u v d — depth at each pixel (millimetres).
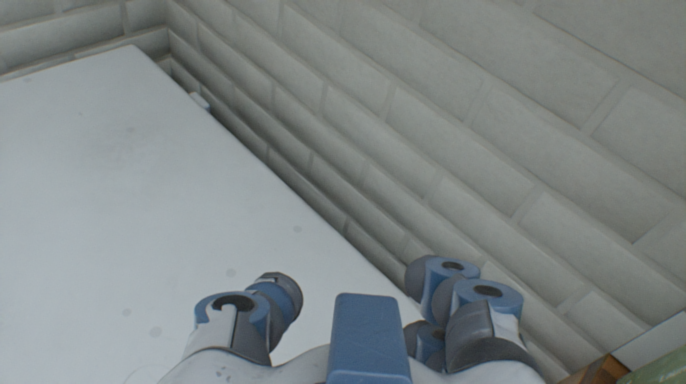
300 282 612
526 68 469
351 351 80
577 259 534
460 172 595
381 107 640
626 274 500
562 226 527
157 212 639
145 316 545
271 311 170
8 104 713
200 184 684
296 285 196
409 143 637
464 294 153
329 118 730
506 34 467
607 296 532
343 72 658
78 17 820
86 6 820
